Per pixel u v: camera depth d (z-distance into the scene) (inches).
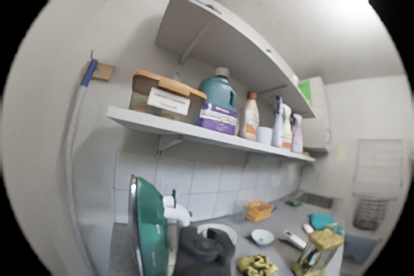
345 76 30.77
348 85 32.35
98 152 12.70
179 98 9.77
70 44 8.16
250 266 9.26
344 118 35.12
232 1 21.72
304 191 44.92
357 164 26.53
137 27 14.08
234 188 24.80
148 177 16.19
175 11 9.66
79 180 10.82
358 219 18.40
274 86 22.69
